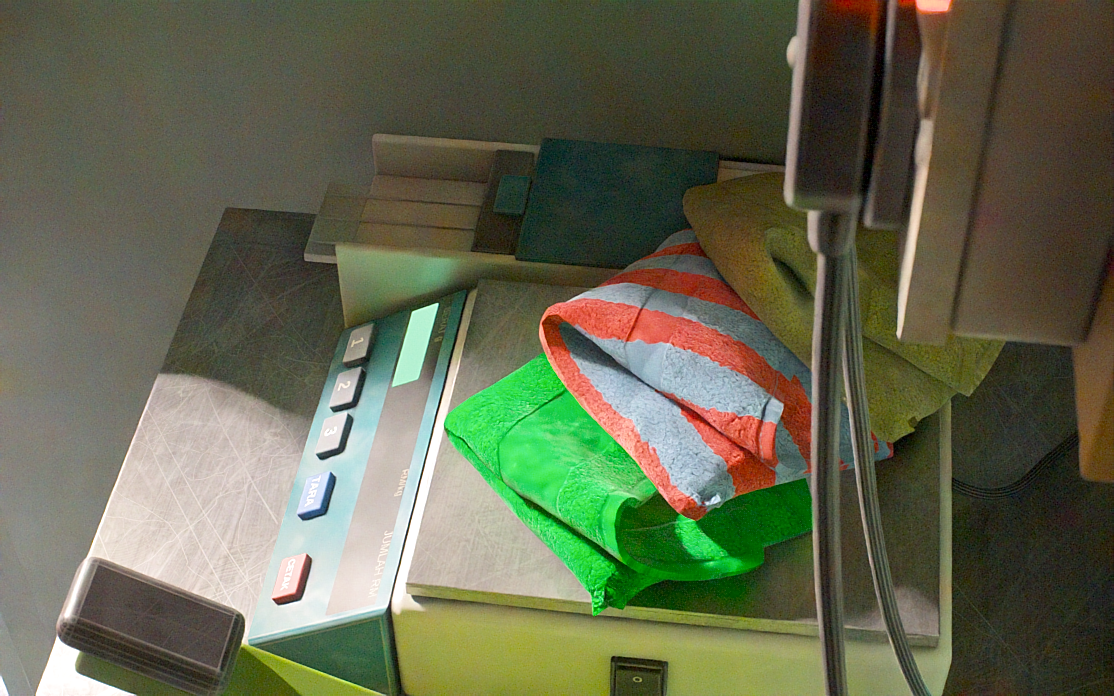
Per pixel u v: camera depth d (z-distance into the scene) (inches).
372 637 34.53
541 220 40.07
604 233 39.74
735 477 33.29
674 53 43.99
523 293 39.00
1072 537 38.87
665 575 32.39
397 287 40.47
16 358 55.45
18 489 60.22
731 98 44.70
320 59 45.62
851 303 23.19
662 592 33.41
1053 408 41.54
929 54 12.28
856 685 33.47
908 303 13.65
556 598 33.37
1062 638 37.00
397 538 35.17
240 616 28.79
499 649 34.20
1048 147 12.48
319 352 43.15
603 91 45.12
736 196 38.87
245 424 41.57
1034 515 39.33
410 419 37.61
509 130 46.42
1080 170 12.57
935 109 12.35
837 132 13.78
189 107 47.33
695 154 41.59
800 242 34.77
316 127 47.23
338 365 40.48
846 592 33.33
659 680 33.77
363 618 34.18
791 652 33.09
